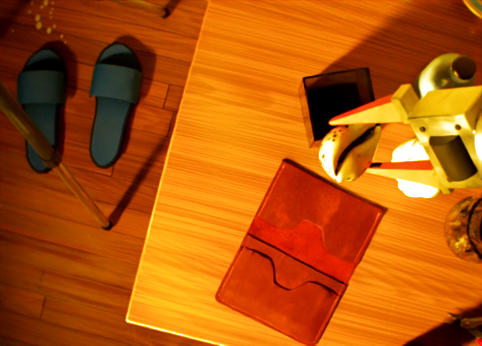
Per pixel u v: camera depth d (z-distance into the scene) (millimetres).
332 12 1019
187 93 1010
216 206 1007
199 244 1005
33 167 1720
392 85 1019
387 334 1010
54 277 1740
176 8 1766
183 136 1008
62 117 1751
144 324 1000
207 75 1012
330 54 1018
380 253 1012
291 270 1006
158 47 1762
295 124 1013
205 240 1005
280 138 1012
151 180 1754
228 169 1009
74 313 1739
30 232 1741
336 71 1017
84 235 1745
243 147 1010
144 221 1750
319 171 1013
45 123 1723
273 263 1005
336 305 1007
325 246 1007
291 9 1018
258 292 1002
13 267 1738
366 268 1011
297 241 1009
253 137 1011
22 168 1745
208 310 1003
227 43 1014
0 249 1738
